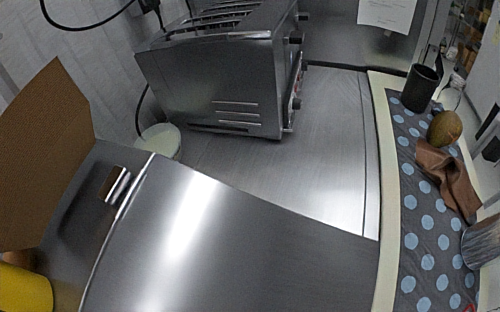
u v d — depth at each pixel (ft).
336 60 1.847
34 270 0.423
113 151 0.769
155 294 0.483
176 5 1.598
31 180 0.354
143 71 1.116
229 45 0.855
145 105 1.572
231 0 1.394
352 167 1.168
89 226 0.555
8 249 0.241
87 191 0.654
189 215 0.641
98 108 1.157
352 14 1.401
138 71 1.445
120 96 1.334
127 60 1.302
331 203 1.056
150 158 0.708
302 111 1.518
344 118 1.421
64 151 0.482
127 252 0.516
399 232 0.843
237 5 1.244
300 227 0.737
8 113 0.258
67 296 0.385
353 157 1.209
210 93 1.148
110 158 0.746
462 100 5.313
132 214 0.578
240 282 0.582
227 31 0.824
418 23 1.176
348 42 1.640
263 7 1.063
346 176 1.139
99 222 0.562
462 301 0.494
